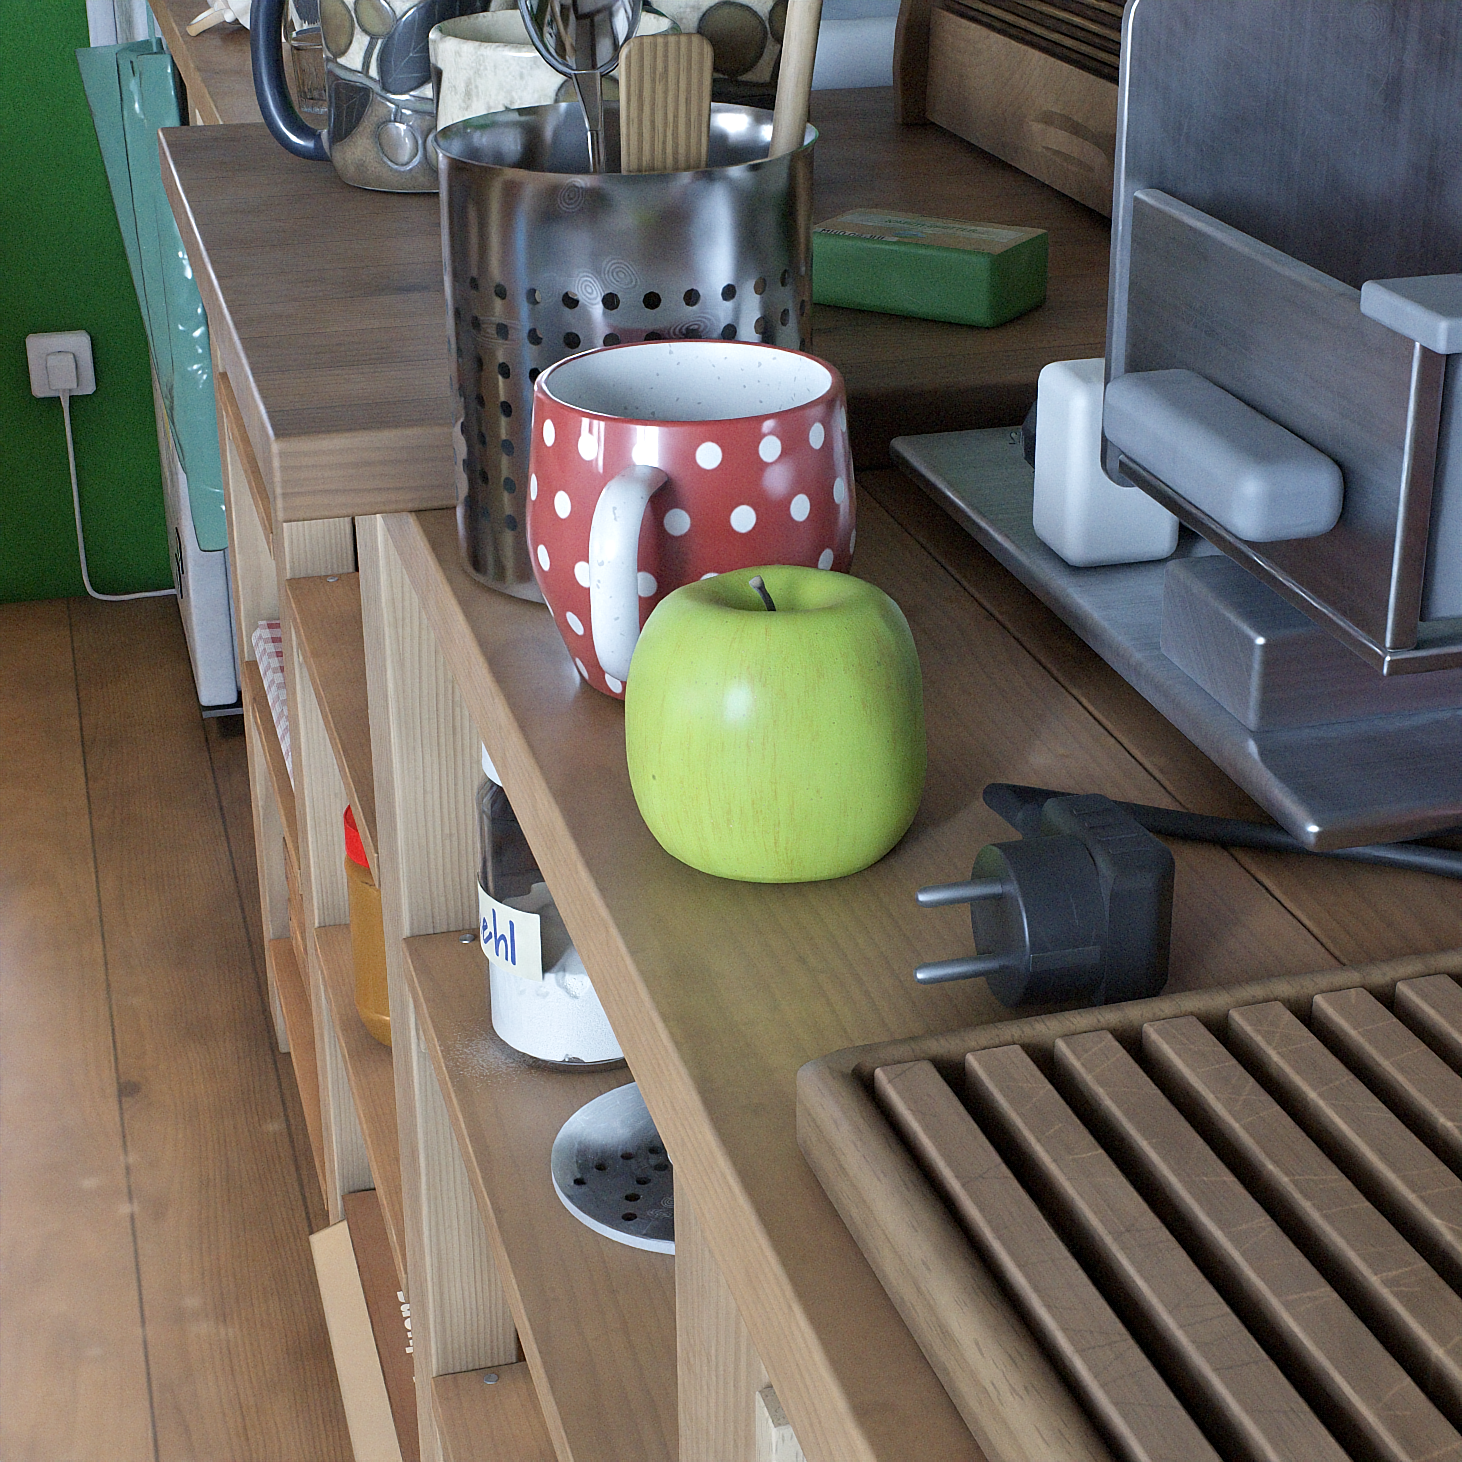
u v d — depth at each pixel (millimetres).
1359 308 603
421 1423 1457
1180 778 695
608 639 684
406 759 1224
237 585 2253
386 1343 1732
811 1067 522
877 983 596
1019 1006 579
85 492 3480
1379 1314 451
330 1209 1990
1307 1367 437
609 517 675
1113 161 1137
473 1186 1088
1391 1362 431
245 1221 2179
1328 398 622
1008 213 1178
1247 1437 417
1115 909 566
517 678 764
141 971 2574
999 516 836
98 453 3465
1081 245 1120
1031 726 728
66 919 2676
